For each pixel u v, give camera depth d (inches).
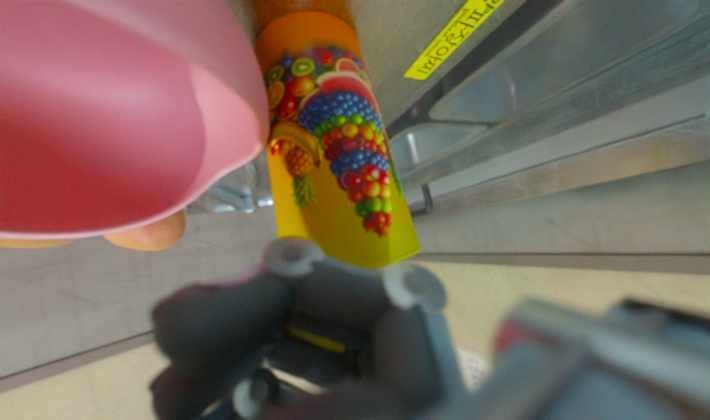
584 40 8.73
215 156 5.12
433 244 25.93
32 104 3.90
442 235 24.51
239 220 23.43
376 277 2.27
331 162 3.86
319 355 2.89
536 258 16.73
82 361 17.22
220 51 2.29
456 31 5.46
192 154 5.17
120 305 18.66
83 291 17.83
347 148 3.94
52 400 16.50
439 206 22.61
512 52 6.52
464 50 6.22
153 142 5.00
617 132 9.99
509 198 16.66
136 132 4.86
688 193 10.71
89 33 3.45
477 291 22.02
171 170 5.08
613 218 13.01
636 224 12.29
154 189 4.86
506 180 16.62
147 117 4.86
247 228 23.67
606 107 10.15
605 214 13.27
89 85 4.22
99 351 17.68
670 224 11.31
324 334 2.70
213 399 2.37
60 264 17.47
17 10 3.00
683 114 8.49
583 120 10.87
